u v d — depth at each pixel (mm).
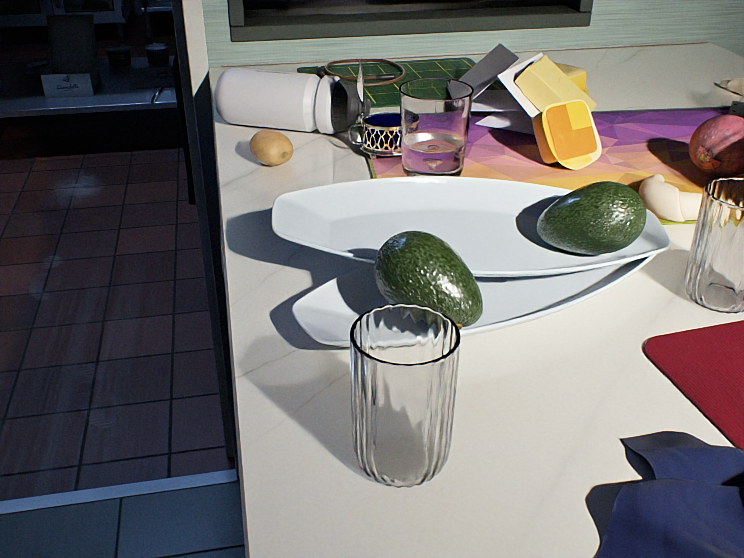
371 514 474
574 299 664
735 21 1442
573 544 455
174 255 2631
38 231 2775
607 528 458
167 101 3308
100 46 4950
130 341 2204
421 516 473
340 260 742
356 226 717
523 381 585
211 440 1859
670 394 573
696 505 466
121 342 2199
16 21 4789
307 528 464
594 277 707
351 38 1319
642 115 1092
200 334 2235
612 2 1377
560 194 758
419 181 753
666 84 1228
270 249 760
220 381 1696
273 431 537
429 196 752
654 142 1003
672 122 1068
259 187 885
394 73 1263
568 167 914
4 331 2243
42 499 1695
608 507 480
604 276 708
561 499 485
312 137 1021
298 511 476
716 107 1124
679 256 752
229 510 1673
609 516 473
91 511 1669
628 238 674
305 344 625
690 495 468
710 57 1365
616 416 552
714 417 547
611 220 664
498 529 464
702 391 572
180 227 2807
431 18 1326
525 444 527
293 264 735
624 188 676
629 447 520
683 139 1013
